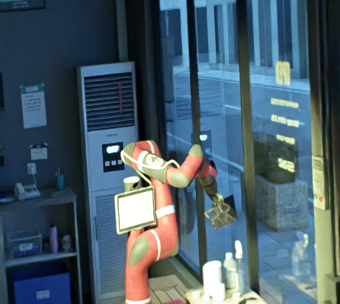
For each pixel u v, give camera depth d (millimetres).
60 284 7035
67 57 7311
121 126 7221
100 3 7348
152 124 7044
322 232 3597
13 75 7203
